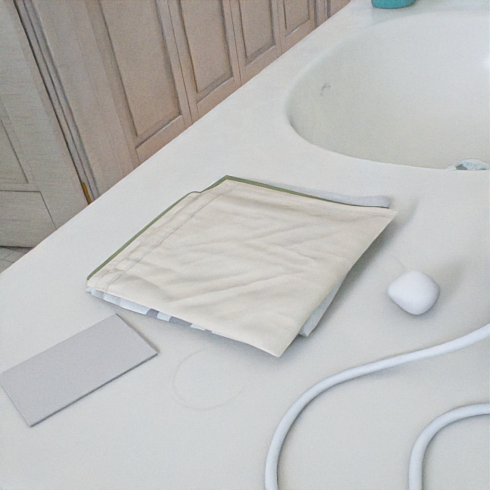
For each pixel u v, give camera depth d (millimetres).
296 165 530
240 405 326
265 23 2533
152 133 2047
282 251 406
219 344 365
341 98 785
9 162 1644
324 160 532
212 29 2204
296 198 470
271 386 335
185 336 373
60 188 1665
